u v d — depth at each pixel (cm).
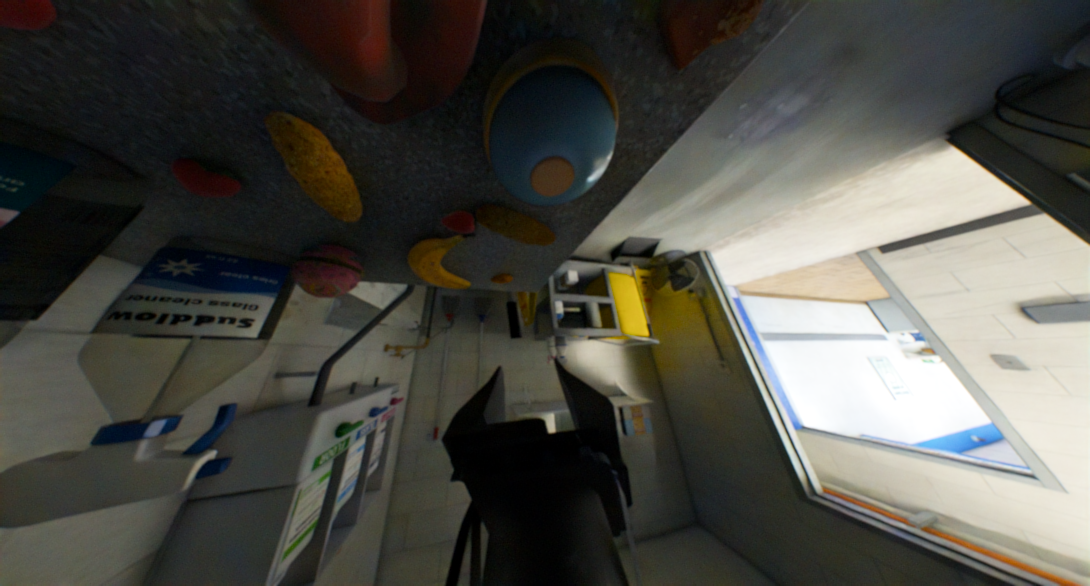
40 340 20.6
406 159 12.8
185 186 12.4
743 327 137.9
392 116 8.2
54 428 21.5
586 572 6.6
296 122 10.0
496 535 8.2
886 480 152.3
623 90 9.7
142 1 7.0
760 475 120.5
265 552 31.6
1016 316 118.4
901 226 135.8
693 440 158.0
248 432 36.0
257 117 10.4
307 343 53.0
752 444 124.8
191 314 18.1
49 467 13.8
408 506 116.7
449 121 10.8
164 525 29.8
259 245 22.0
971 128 72.8
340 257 21.2
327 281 20.3
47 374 21.0
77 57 8.3
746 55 8.6
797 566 105.2
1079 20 50.8
